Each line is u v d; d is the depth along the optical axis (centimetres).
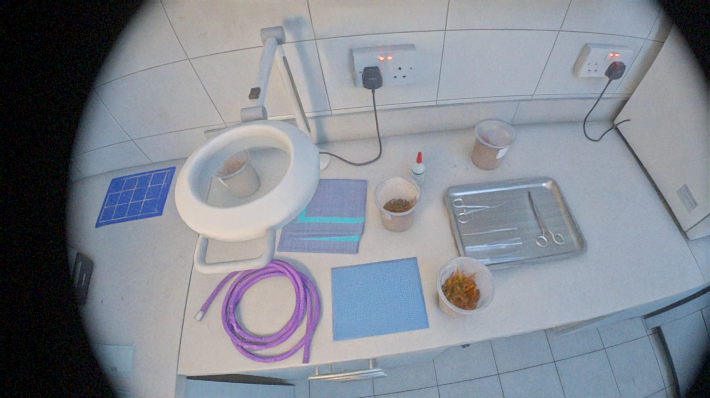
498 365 136.5
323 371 100.4
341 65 68.7
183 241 69.5
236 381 130.6
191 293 62.8
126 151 77.4
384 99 79.1
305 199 34.1
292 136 37.0
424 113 82.9
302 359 56.6
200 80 65.1
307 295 62.3
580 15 63.7
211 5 51.5
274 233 31.6
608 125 93.3
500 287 64.7
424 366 136.4
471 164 83.0
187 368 54.6
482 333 59.6
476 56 71.4
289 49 63.1
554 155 85.4
